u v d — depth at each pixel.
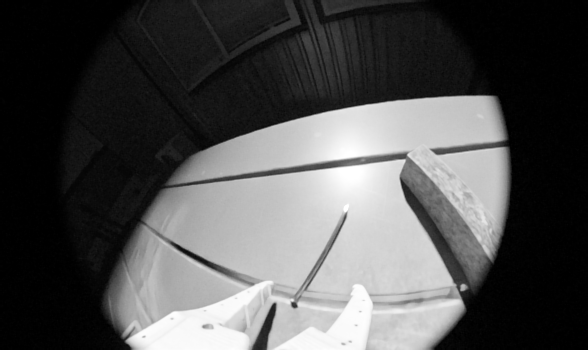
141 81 1.193
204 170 0.305
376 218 0.106
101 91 1.200
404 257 0.076
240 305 0.052
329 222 0.124
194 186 0.279
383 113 0.183
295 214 0.144
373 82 1.011
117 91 1.275
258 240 0.141
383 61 0.831
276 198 0.168
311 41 0.862
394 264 0.077
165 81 1.217
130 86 1.237
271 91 1.311
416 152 0.090
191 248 0.169
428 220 0.081
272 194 0.174
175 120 1.778
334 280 0.090
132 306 0.125
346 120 0.208
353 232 0.108
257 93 1.348
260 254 0.130
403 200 0.102
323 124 0.225
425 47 0.580
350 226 0.113
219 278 0.126
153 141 2.296
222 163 0.284
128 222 2.368
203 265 0.152
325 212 0.132
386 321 0.054
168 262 0.168
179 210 0.247
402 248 0.081
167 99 1.344
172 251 0.180
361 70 0.958
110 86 1.157
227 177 0.248
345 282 0.086
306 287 0.094
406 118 0.156
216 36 0.833
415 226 0.085
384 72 0.903
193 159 0.395
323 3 0.570
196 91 1.344
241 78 1.221
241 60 1.066
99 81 1.037
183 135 1.670
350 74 1.004
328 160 0.172
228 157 0.289
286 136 0.245
